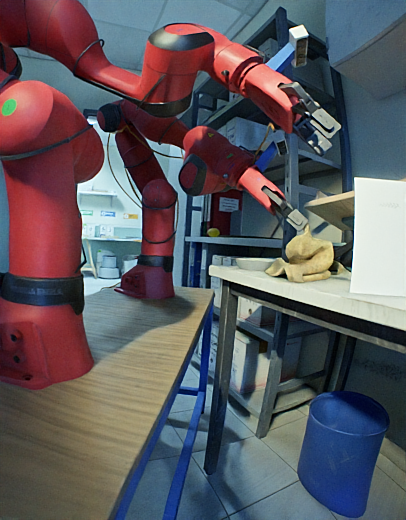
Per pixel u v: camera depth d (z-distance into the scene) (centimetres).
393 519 60.1
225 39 39.0
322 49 108.8
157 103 43.5
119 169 556.2
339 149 112.0
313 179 129.2
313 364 121.7
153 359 43.3
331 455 59.2
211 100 197.0
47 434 20.4
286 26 89.1
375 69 70.5
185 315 72.3
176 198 90.5
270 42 99.0
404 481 69.4
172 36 33.2
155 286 90.5
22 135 24.1
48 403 25.7
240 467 77.3
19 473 16.0
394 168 85.1
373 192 36.1
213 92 177.6
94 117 258.1
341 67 73.7
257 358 116.2
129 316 67.3
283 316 92.6
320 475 61.3
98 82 43.9
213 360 139.1
